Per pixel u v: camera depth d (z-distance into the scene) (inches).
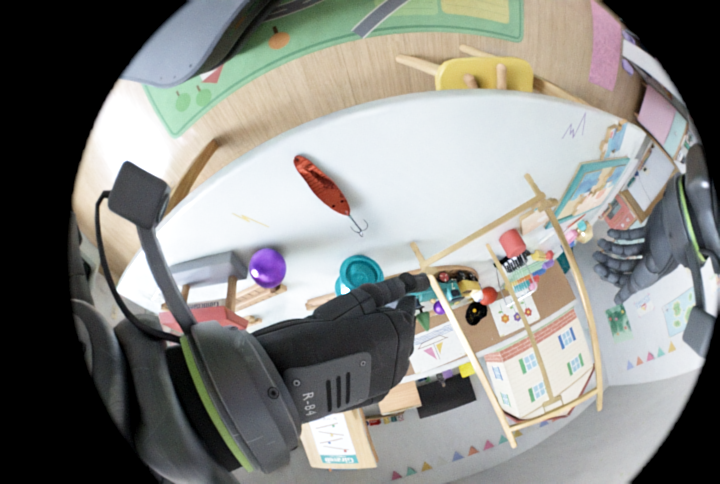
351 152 5.33
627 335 49.37
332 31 11.74
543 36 11.27
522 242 11.56
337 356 2.90
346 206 6.85
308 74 15.85
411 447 69.07
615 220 47.60
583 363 21.79
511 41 13.78
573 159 7.31
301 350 2.59
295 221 6.94
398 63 17.40
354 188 6.52
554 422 58.77
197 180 20.25
